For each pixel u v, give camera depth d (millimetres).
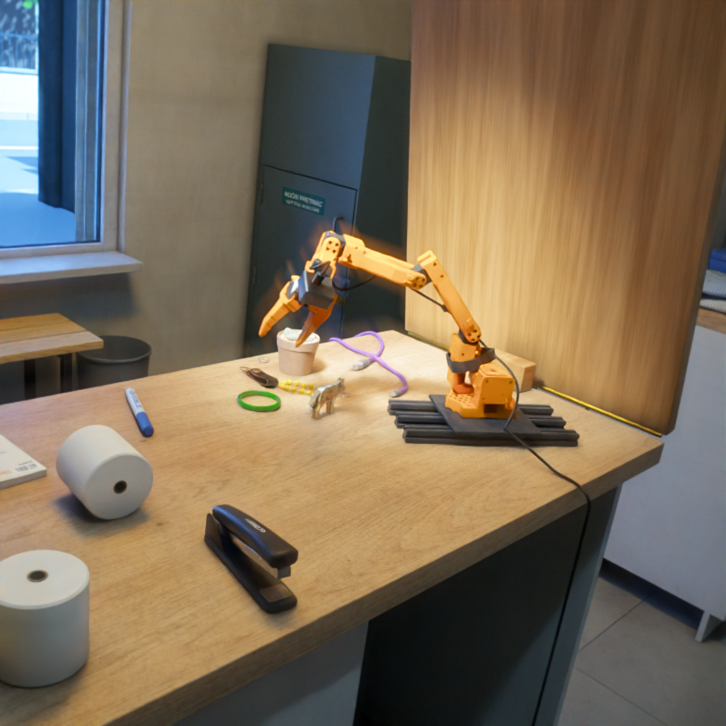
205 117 3211
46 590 643
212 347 3623
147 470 898
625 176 1225
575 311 1370
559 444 1229
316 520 947
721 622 2439
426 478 1079
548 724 1535
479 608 1610
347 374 1403
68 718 626
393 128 3088
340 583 837
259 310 3608
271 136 3365
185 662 701
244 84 3287
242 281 3620
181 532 888
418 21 1403
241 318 3686
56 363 3108
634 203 1229
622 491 2435
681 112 1131
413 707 1794
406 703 1808
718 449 2206
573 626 1459
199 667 698
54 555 687
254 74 3304
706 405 2210
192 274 3417
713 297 2304
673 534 2340
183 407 1193
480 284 1500
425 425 1223
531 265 1404
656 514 2368
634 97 1173
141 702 652
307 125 3206
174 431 1116
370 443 1158
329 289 1104
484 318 1520
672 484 2318
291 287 1176
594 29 1182
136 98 2979
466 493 1054
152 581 801
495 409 1229
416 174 1523
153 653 706
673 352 1263
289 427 1174
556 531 1452
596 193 1269
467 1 1320
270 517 940
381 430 1205
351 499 1003
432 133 1464
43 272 2792
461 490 1060
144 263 3236
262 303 3585
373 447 1147
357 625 833
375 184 3119
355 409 1266
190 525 903
